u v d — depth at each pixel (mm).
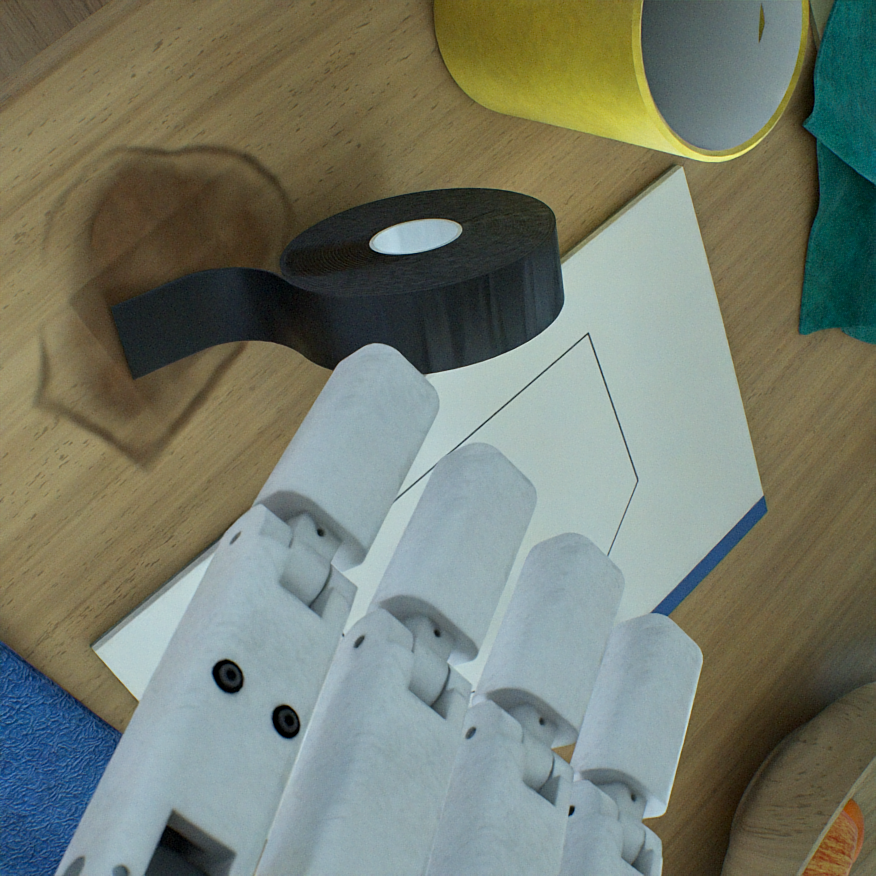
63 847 368
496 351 310
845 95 492
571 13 302
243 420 367
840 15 481
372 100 356
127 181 314
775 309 529
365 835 110
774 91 335
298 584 124
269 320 338
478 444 153
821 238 531
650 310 465
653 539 520
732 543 564
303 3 329
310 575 125
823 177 510
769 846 598
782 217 510
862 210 539
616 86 301
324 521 130
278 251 354
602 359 456
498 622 471
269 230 349
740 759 667
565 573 154
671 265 464
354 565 135
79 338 321
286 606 118
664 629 164
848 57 494
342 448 134
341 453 133
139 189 317
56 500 334
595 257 434
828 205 520
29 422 321
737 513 558
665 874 662
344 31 341
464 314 301
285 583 124
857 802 760
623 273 447
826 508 625
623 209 439
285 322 332
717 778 657
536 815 131
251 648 112
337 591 125
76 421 330
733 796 680
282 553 121
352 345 309
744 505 559
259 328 342
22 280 305
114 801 97
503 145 395
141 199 319
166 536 363
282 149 342
